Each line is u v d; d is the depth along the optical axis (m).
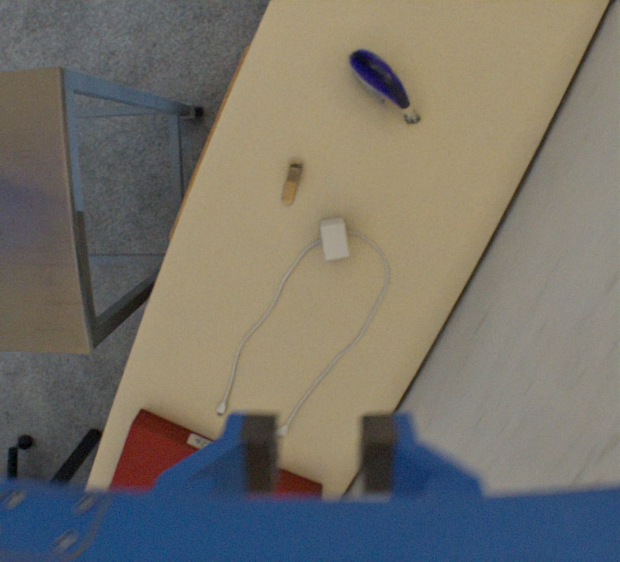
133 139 1.319
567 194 0.509
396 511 0.084
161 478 0.104
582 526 0.077
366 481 0.124
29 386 1.536
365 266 0.654
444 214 0.633
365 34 0.575
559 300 0.447
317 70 0.588
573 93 0.584
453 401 0.569
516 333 0.499
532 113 0.596
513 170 0.616
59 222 0.618
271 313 0.674
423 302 0.666
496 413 0.470
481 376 0.531
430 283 0.659
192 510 0.084
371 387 0.702
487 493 0.089
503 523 0.079
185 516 0.082
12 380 1.532
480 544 0.075
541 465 0.372
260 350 0.689
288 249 0.650
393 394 0.705
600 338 0.369
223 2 1.218
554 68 0.579
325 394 0.706
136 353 0.695
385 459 0.122
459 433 0.522
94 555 0.072
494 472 0.428
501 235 0.634
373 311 0.668
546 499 0.085
